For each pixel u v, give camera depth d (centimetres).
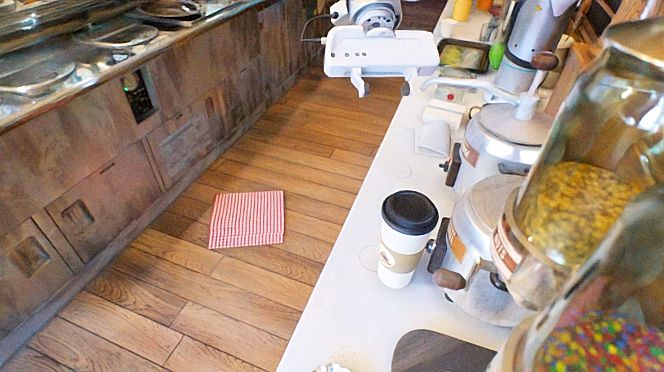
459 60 134.0
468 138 68.0
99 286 161.2
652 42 17.2
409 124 98.8
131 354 138.6
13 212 124.0
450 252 53.0
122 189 166.7
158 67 168.9
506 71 102.3
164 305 154.6
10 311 131.5
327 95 307.2
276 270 169.3
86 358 137.1
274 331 146.5
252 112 263.0
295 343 51.8
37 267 138.4
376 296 57.8
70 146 137.6
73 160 140.2
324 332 53.1
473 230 47.2
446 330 53.6
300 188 214.4
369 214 72.0
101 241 162.7
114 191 162.6
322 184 217.5
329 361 49.9
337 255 64.0
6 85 132.6
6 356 135.1
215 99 216.9
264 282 164.2
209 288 161.3
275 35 266.9
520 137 61.2
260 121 272.6
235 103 238.7
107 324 147.6
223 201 202.9
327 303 56.7
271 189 213.3
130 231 179.0
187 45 183.3
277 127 266.4
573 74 74.0
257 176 222.4
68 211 144.5
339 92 311.9
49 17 170.2
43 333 144.3
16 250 129.0
